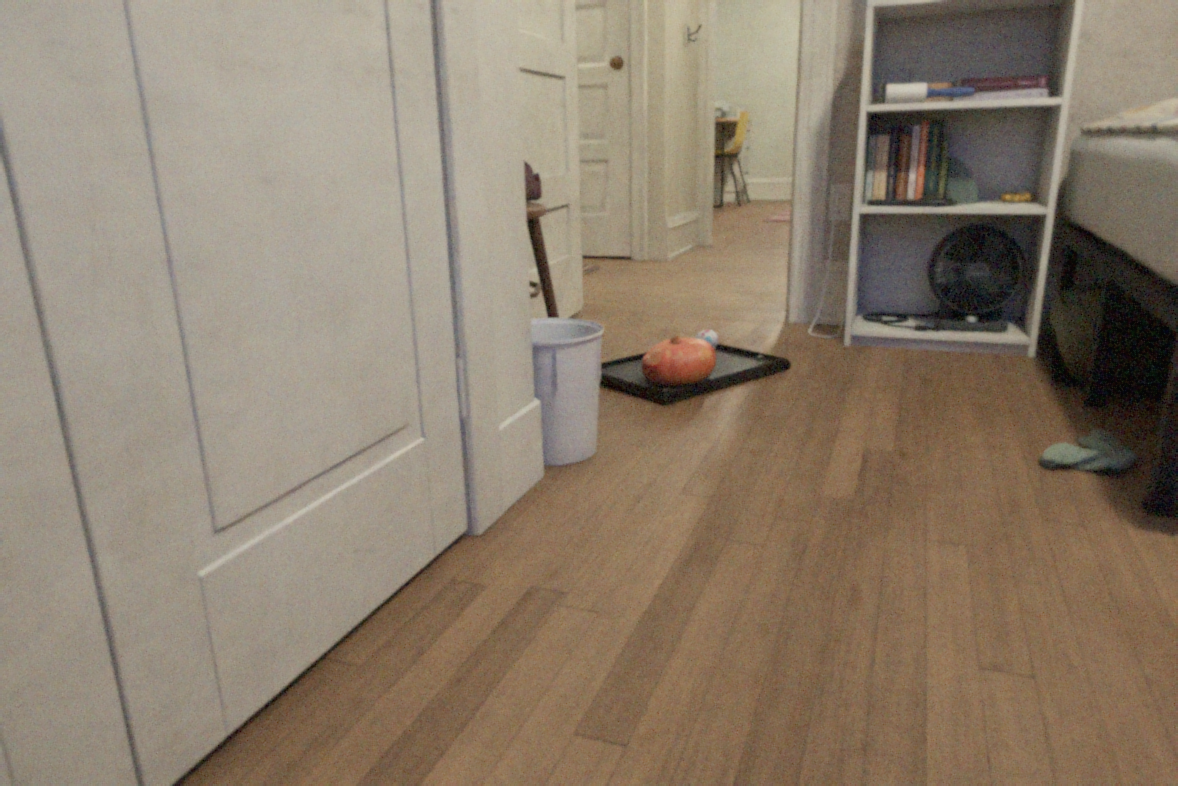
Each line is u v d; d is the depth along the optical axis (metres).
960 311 2.419
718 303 3.176
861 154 2.330
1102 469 1.551
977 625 1.072
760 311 3.014
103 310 0.705
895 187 2.489
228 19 0.807
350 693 0.967
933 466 1.582
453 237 1.209
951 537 1.305
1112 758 0.842
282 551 0.936
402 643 1.061
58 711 0.698
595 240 4.422
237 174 0.833
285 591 0.947
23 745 0.672
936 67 2.459
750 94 8.069
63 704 0.702
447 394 1.246
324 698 0.960
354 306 1.024
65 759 0.708
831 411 1.909
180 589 0.806
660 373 2.006
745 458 1.643
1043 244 2.236
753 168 8.249
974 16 2.392
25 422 0.651
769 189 8.235
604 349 2.521
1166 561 1.219
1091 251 1.934
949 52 2.437
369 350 1.060
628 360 2.305
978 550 1.263
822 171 2.655
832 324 2.774
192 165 0.781
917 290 2.646
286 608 0.951
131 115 0.722
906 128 2.530
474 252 1.250
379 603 1.124
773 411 1.918
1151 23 2.280
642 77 4.080
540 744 0.878
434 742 0.885
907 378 2.151
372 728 0.909
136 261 0.731
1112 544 1.272
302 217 0.925
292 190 0.907
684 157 4.511
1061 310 2.106
